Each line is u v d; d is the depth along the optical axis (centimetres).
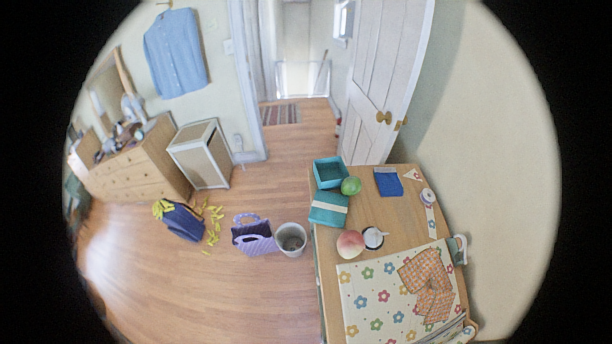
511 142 21.2
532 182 14.3
